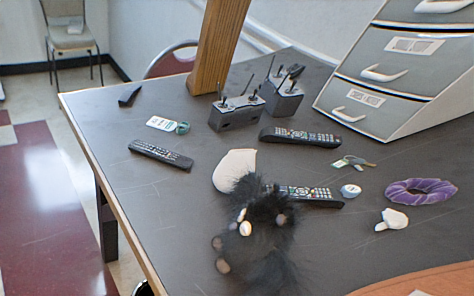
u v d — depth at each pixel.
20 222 2.008
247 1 0.992
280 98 1.008
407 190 0.816
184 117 1.055
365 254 0.694
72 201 2.138
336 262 0.680
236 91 1.170
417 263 0.680
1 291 1.687
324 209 0.782
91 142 0.958
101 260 1.825
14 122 2.756
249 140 0.972
